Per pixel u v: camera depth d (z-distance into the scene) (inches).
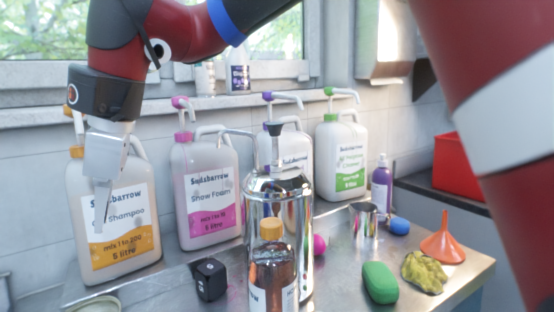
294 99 31.42
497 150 5.02
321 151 42.13
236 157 32.18
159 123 33.39
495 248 42.94
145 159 29.49
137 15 15.99
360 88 49.60
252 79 45.51
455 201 47.31
